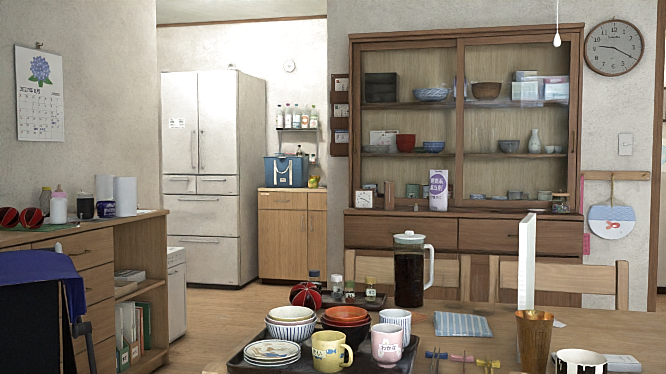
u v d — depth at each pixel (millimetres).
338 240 3774
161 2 5081
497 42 3158
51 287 1907
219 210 5100
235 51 5786
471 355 1373
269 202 5268
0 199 2660
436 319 1612
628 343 1460
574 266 1914
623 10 3301
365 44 3355
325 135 5623
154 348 3338
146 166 3856
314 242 5191
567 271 1918
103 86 3393
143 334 3309
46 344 1917
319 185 5668
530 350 1226
